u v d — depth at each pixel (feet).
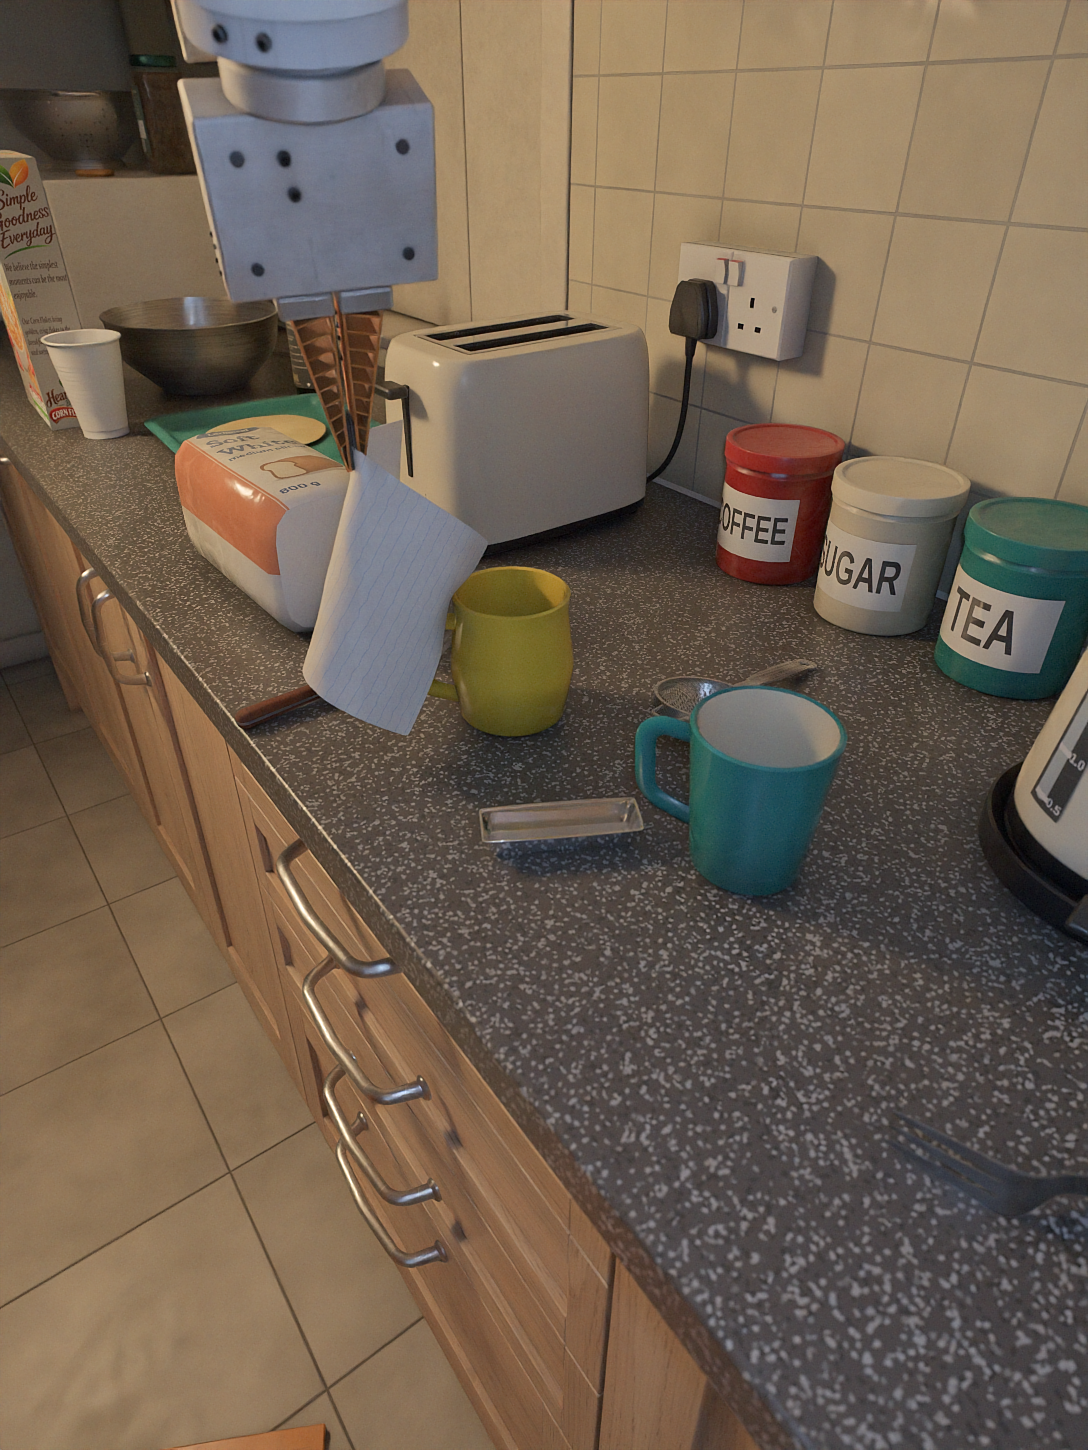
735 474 2.766
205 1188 4.329
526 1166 1.897
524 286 4.504
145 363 4.488
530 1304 2.202
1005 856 1.748
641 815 1.939
